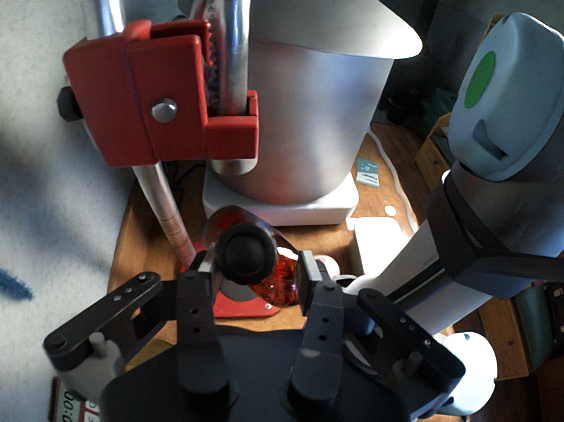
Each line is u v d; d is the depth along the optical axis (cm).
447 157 158.0
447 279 9.0
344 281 25.0
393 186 59.8
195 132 14.6
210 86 14.1
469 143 7.3
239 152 16.4
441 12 196.9
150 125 13.6
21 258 13.9
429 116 211.5
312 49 18.0
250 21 17.3
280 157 32.9
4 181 12.1
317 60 22.0
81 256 23.7
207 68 13.8
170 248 44.3
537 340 75.4
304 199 41.2
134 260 37.1
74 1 15.5
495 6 126.7
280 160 33.3
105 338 6.3
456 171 9.9
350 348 16.6
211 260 12.1
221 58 12.3
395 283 14.0
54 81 16.8
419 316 12.5
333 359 5.7
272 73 23.5
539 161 5.2
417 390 5.8
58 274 19.0
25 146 14.4
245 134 15.2
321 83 24.3
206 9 12.7
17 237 13.6
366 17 19.1
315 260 14.3
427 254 11.7
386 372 7.9
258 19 17.3
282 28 17.1
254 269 11.9
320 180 38.3
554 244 5.9
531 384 88.8
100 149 14.3
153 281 9.3
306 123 28.5
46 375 13.3
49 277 17.5
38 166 16.5
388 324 8.2
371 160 64.6
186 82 11.8
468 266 8.0
